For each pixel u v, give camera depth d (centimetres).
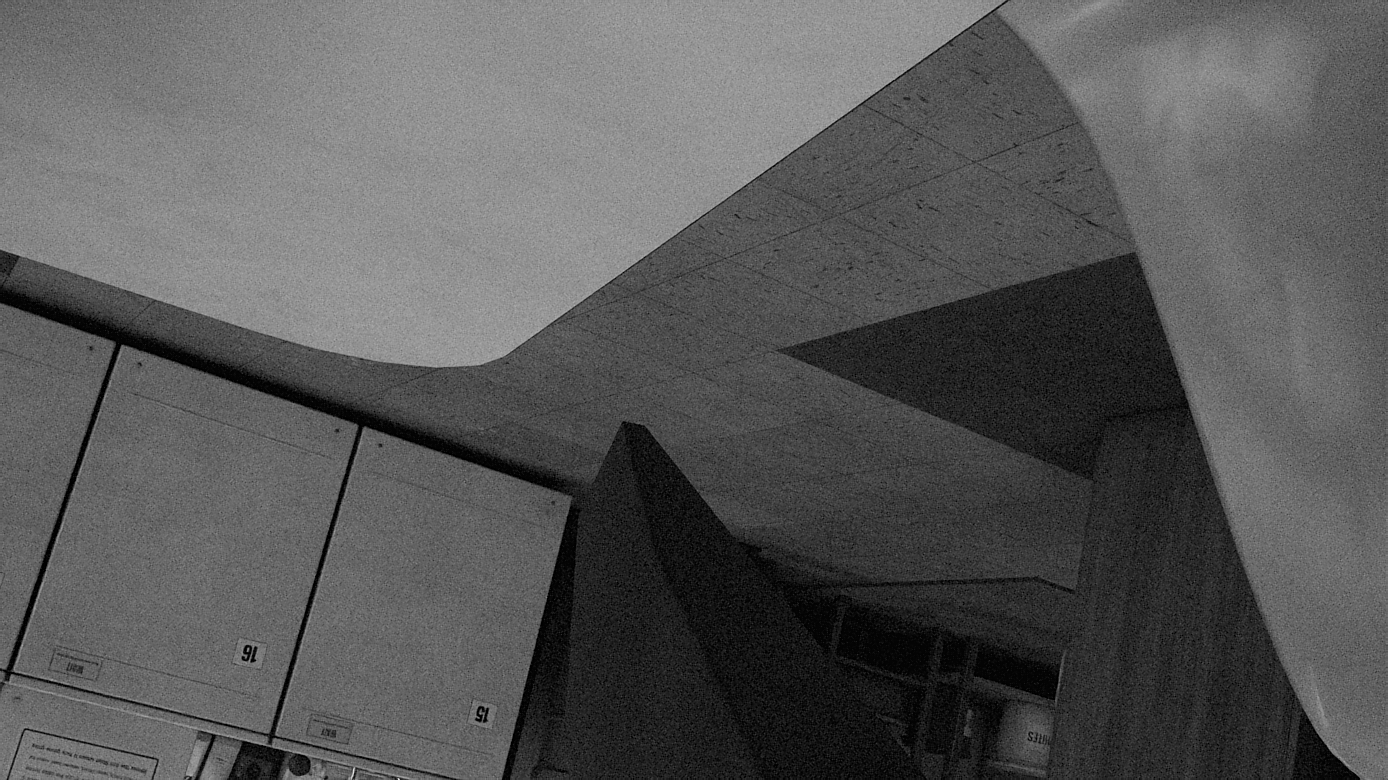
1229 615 242.1
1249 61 65.8
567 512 445.9
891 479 360.4
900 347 269.7
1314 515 60.9
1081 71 71.9
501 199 37.4
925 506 378.4
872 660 600.1
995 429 303.8
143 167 41.0
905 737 578.4
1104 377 260.9
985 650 576.1
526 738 524.1
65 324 382.9
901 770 7.4
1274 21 64.8
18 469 372.7
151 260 49.5
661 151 32.7
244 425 402.0
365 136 35.5
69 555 376.1
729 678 7.7
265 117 35.7
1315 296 62.2
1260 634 235.7
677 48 28.2
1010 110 180.5
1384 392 59.2
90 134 39.5
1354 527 59.5
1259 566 62.8
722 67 28.5
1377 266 60.2
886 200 212.5
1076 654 268.1
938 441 321.0
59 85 36.7
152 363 392.2
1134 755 249.2
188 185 41.6
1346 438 60.2
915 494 369.0
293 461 407.4
